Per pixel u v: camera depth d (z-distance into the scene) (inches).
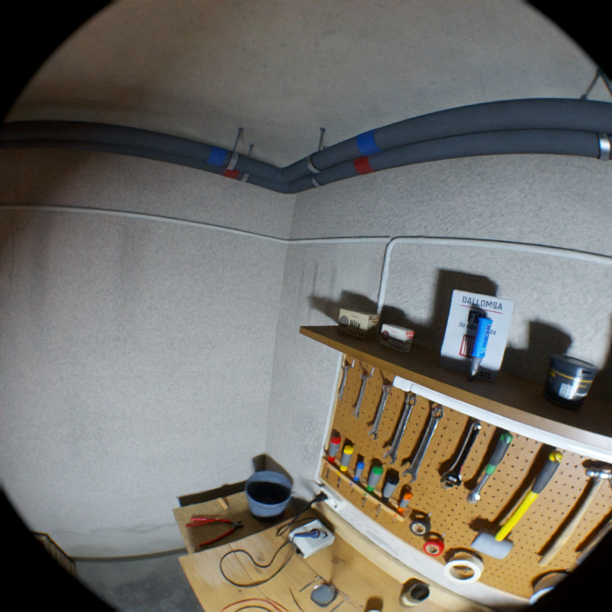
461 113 10.25
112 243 23.59
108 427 25.02
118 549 21.71
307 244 37.69
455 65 9.22
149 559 26.62
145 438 29.41
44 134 8.11
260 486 37.87
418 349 21.13
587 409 7.85
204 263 33.10
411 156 16.78
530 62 5.54
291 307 40.27
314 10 6.97
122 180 22.38
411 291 23.90
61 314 19.69
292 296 40.18
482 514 13.66
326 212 34.53
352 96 15.93
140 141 15.78
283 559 21.51
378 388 25.22
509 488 12.63
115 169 21.21
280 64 12.46
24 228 13.59
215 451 38.66
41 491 12.90
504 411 9.95
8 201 10.39
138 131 15.10
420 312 23.02
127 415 27.34
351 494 26.55
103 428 24.41
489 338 13.87
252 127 22.53
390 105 16.17
